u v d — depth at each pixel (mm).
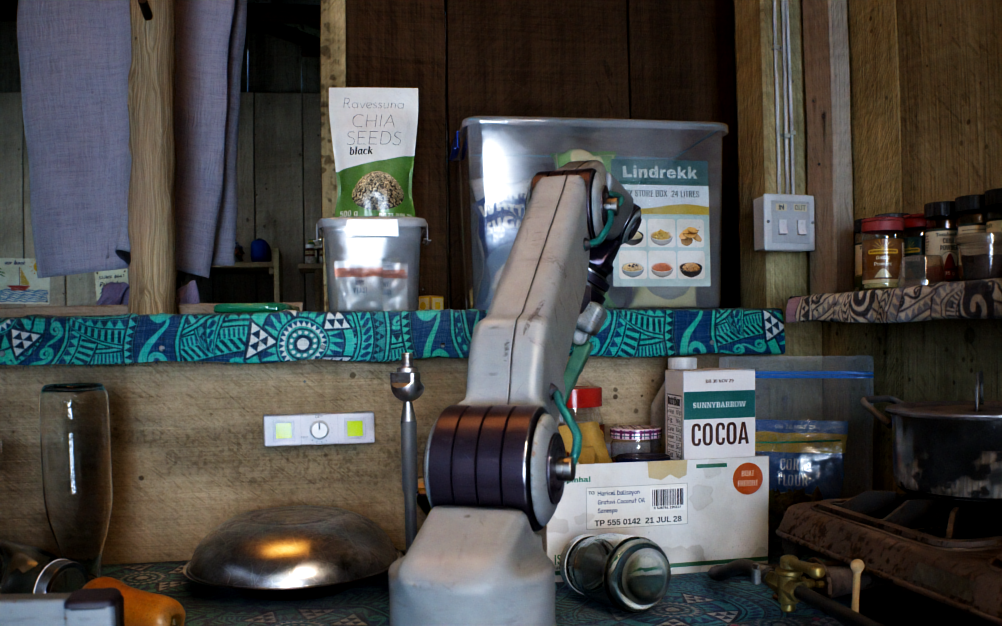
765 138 1445
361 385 1323
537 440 543
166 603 917
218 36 1597
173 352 1219
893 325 1294
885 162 1295
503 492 537
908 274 1183
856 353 1390
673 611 1014
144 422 1261
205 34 1593
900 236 1269
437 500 552
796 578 868
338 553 1062
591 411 1398
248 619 1002
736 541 1192
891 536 846
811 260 1439
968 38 1102
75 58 1541
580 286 719
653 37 1721
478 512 536
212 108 1594
